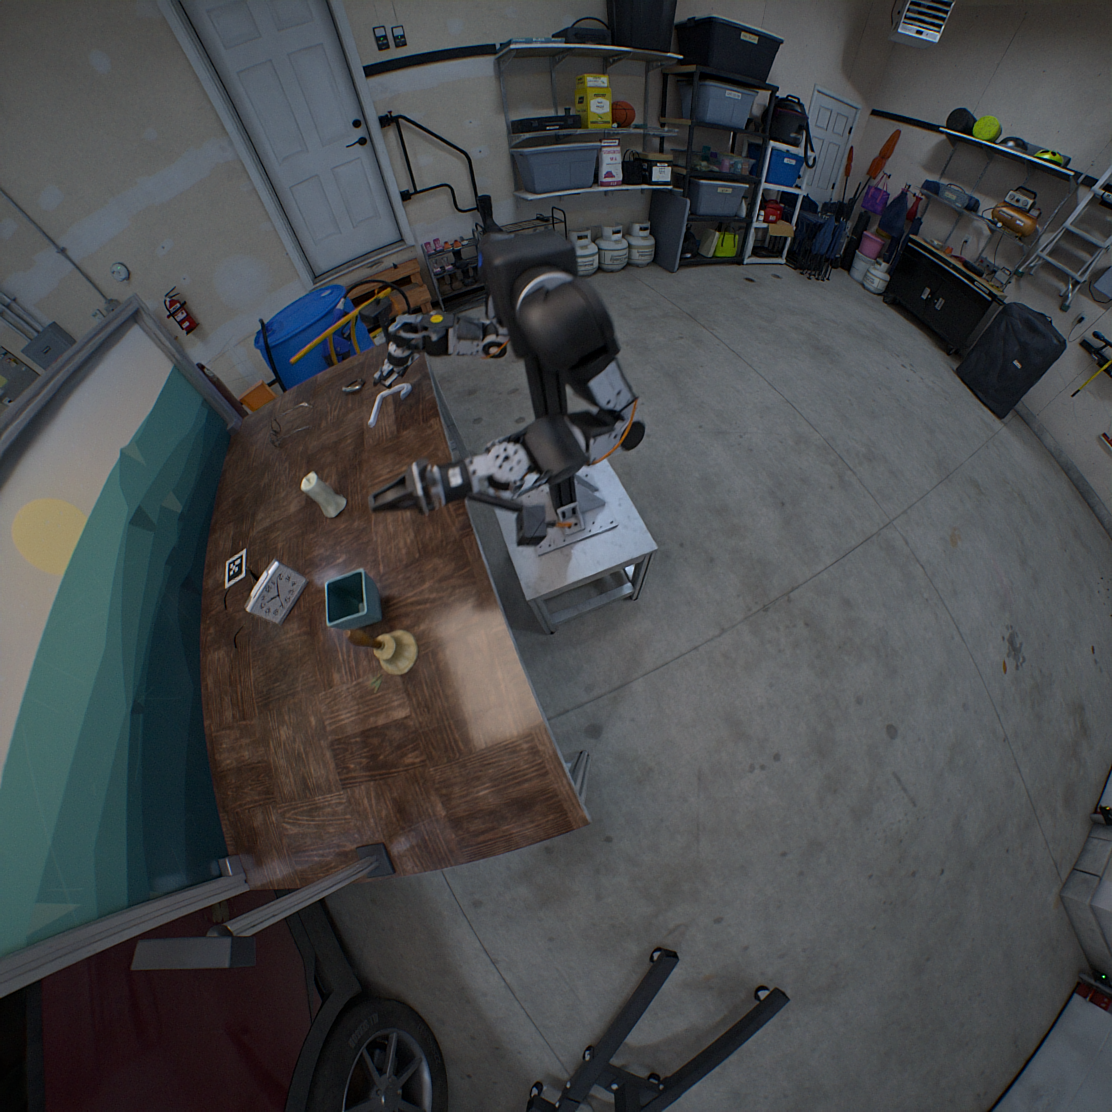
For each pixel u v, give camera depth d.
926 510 1.598
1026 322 1.343
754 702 1.254
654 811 1.102
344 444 0.833
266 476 0.811
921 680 1.206
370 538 0.701
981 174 1.166
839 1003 0.582
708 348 2.198
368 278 2.115
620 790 1.144
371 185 1.565
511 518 1.096
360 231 1.839
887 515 1.590
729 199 2.251
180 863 0.275
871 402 1.990
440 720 0.544
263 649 0.595
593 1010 0.705
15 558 0.180
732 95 1.317
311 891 0.263
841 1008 0.567
